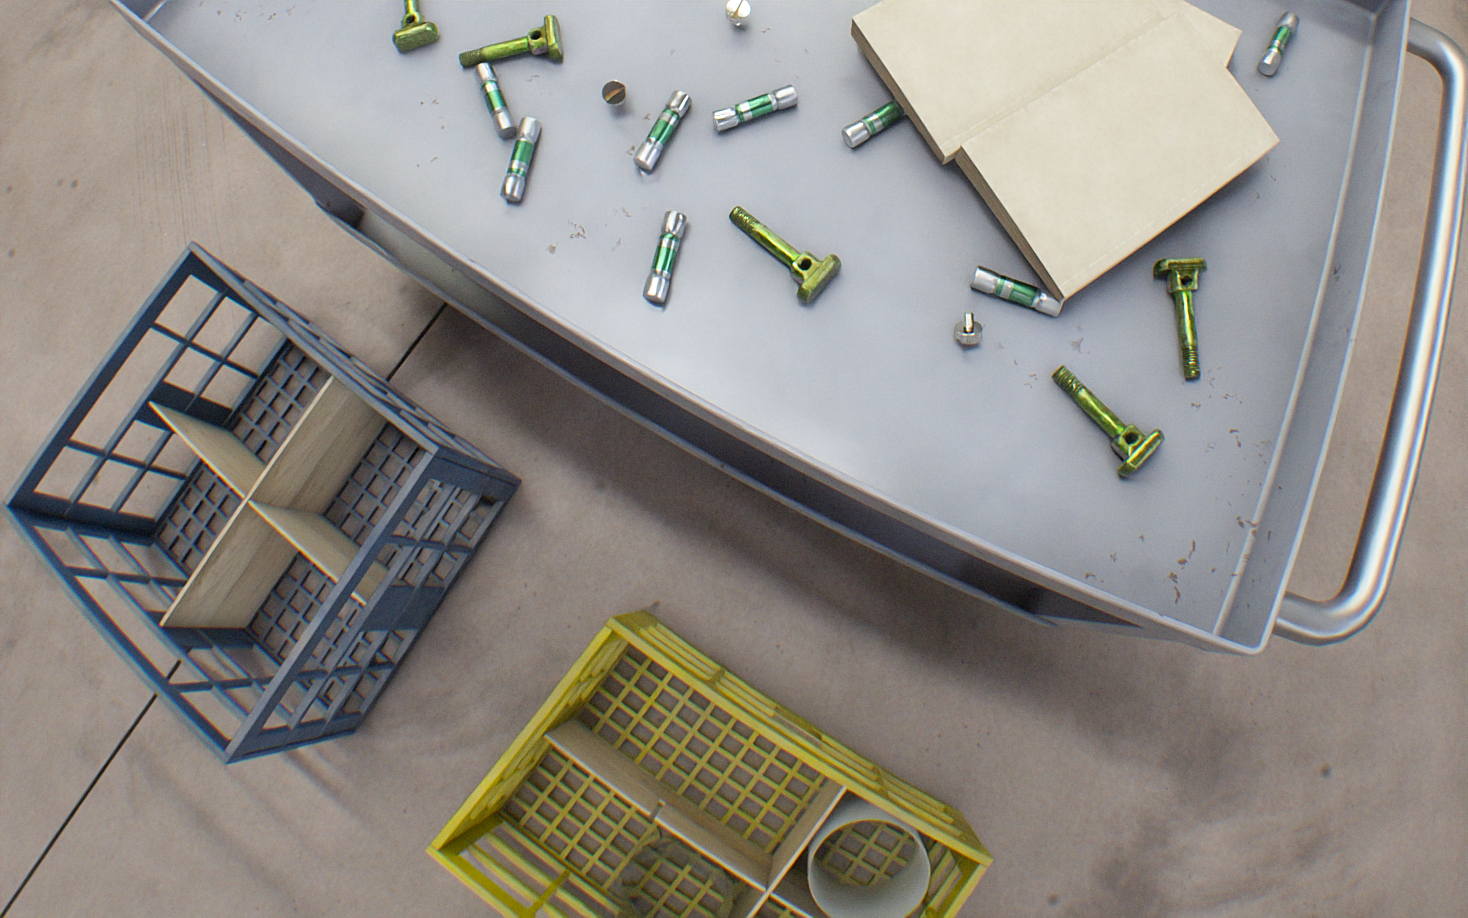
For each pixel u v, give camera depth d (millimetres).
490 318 876
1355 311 446
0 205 1088
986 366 487
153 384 803
